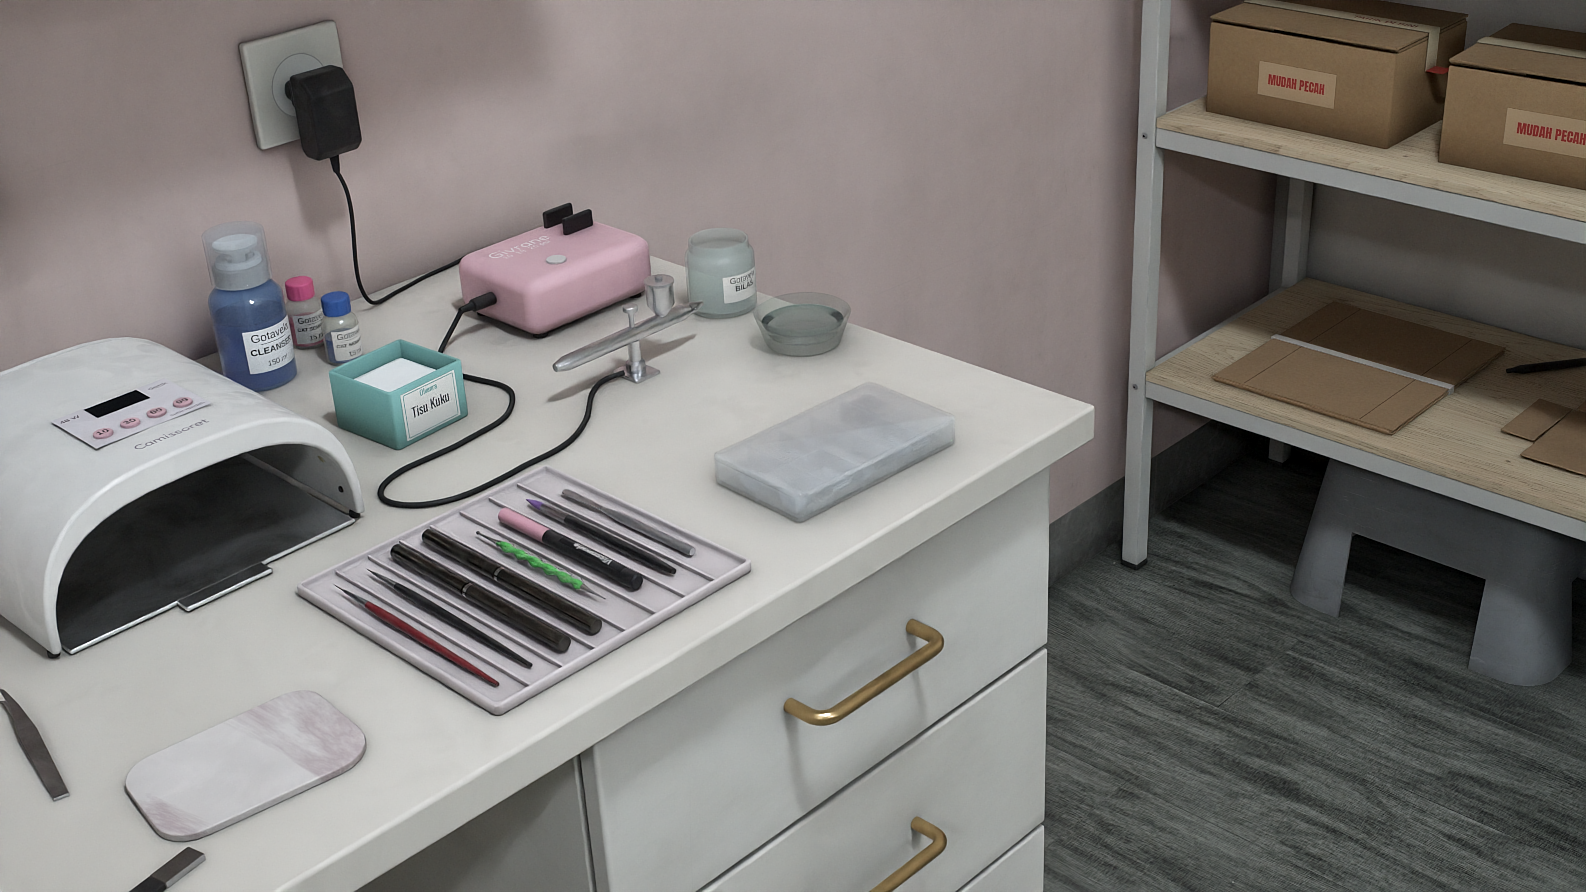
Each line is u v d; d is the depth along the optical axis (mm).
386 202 1578
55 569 1089
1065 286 2362
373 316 1545
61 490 1109
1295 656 2376
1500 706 2264
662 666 1081
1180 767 2189
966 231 2178
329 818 968
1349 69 2137
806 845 1278
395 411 1317
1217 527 2666
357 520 1244
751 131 1872
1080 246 2360
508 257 1506
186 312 1471
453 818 993
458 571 1168
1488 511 2268
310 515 1244
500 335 1499
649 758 1130
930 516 1233
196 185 1446
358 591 1159
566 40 1668
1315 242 2670
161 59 1395
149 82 1393
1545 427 2242
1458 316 2556
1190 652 2395
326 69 1454
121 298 1427
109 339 1286
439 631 1109
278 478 1292
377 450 1332
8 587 1123
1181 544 2629
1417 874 2009
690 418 1354
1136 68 2336
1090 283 2401
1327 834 2073
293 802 981
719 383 1403
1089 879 2026
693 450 1310
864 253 2055
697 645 1098
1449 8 2405
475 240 1659
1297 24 2188
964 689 1367
